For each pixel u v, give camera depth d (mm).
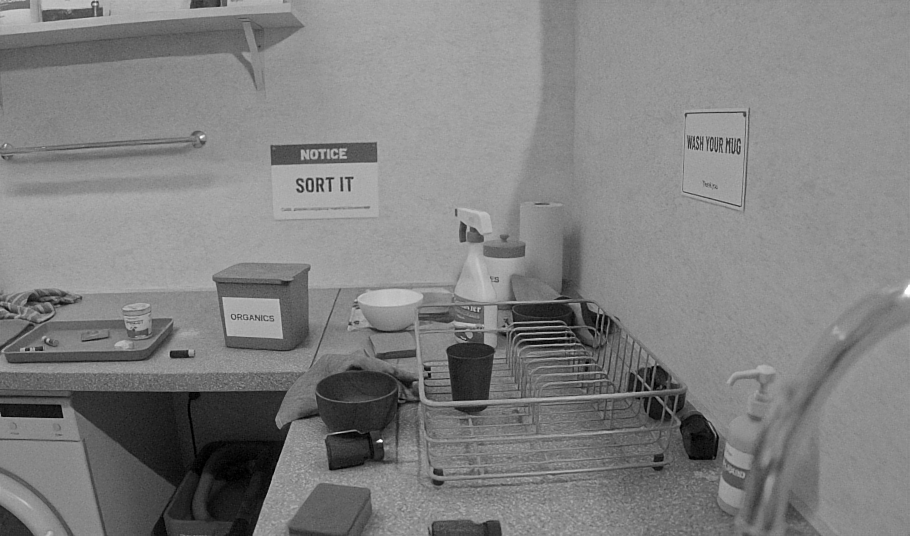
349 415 863
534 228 1612
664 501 724
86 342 1276
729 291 887
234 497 1614
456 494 754
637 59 1210
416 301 1348
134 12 1548
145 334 1303
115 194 1651
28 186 1623
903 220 533
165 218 1678
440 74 1654
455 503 735
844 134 613
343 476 793
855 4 574
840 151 622
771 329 774
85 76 1573
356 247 1739
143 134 1623
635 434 896
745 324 842
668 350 1115
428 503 735
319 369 1063
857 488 595
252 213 1695
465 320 1260
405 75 1647
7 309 1449
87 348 1239
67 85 1573
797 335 716
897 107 531
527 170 1728
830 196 645
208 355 1221
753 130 800
